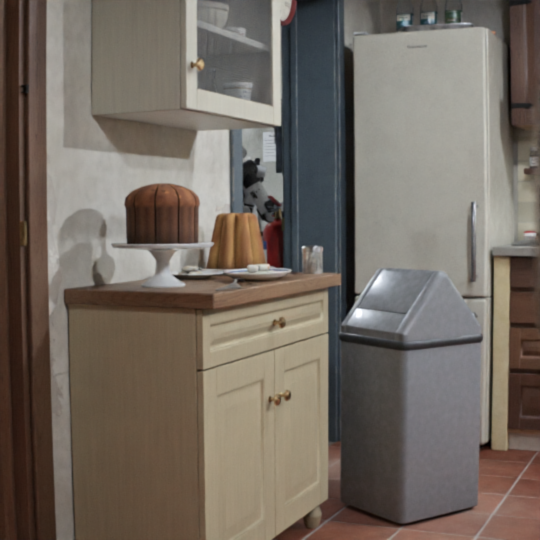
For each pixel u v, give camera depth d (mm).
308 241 4510
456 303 3302
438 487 3295
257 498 2755
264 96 3135
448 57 4200
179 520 2499
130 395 2542
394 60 4302
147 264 2987
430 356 3248
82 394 2606
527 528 3177
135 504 2553
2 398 2465
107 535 2597
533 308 4179
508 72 4621
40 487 2485
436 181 4251
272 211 4641
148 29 2611
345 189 4514
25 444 2457
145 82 2622
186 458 2481
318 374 3174
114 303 2530
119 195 2840
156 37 2602
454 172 4216
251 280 2823
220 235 3172
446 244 4246
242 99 2878
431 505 3282
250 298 2598
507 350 4235
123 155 2855
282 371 2897
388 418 3255
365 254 4404
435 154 4247
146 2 2610
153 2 2601
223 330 2554
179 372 2477
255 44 3027
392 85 4312
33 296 2456
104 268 2776
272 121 3073
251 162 5427
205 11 2863
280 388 2886
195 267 2967
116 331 2550
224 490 2569
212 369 2494
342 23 4458
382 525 3258
